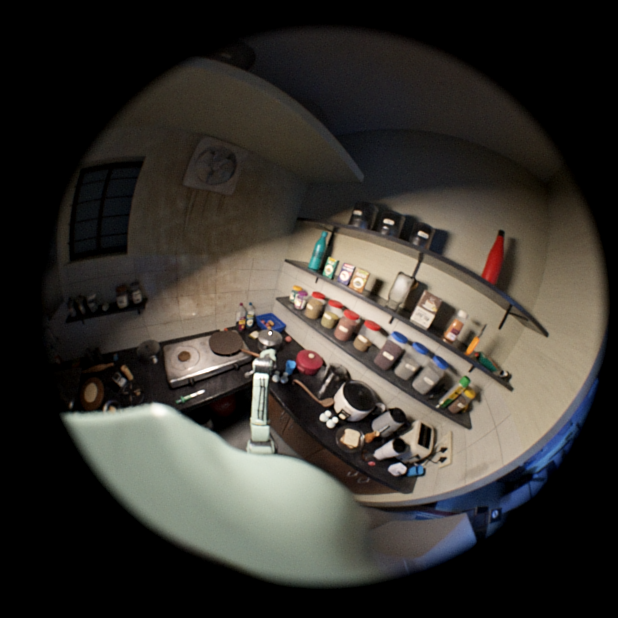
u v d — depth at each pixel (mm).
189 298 764
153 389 364
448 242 551
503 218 294
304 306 1023
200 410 761
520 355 262
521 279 291
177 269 618
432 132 339
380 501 323
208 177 1378
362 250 862
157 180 242
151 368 446
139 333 475
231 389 673
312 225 913
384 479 367
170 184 323
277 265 1284
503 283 378
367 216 641
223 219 715
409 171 565
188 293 745
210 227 675
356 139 680
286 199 978
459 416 408
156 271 499
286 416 791
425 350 582
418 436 503
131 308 353
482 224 399
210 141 310
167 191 334
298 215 1145
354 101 315
